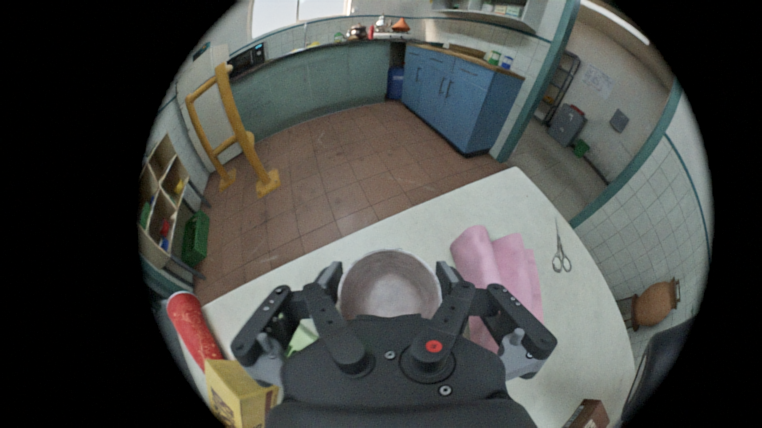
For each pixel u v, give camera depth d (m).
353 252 0.188
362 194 1.152
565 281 0.207
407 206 1.157
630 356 0.111
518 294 0.149
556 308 0.183
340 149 1.376
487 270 0.142
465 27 1.023
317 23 0.881
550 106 2.362
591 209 0.971
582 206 1.572
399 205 1.151
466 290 0.095
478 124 1.207
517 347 0.058
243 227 0.838
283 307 0.065
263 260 0.776
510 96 1.090
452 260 0.203
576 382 0.115
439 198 0.250
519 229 0.244
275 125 1.360
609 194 0.798
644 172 0.486
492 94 0.996
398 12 1.218
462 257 0.174
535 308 0.179
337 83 1.418
